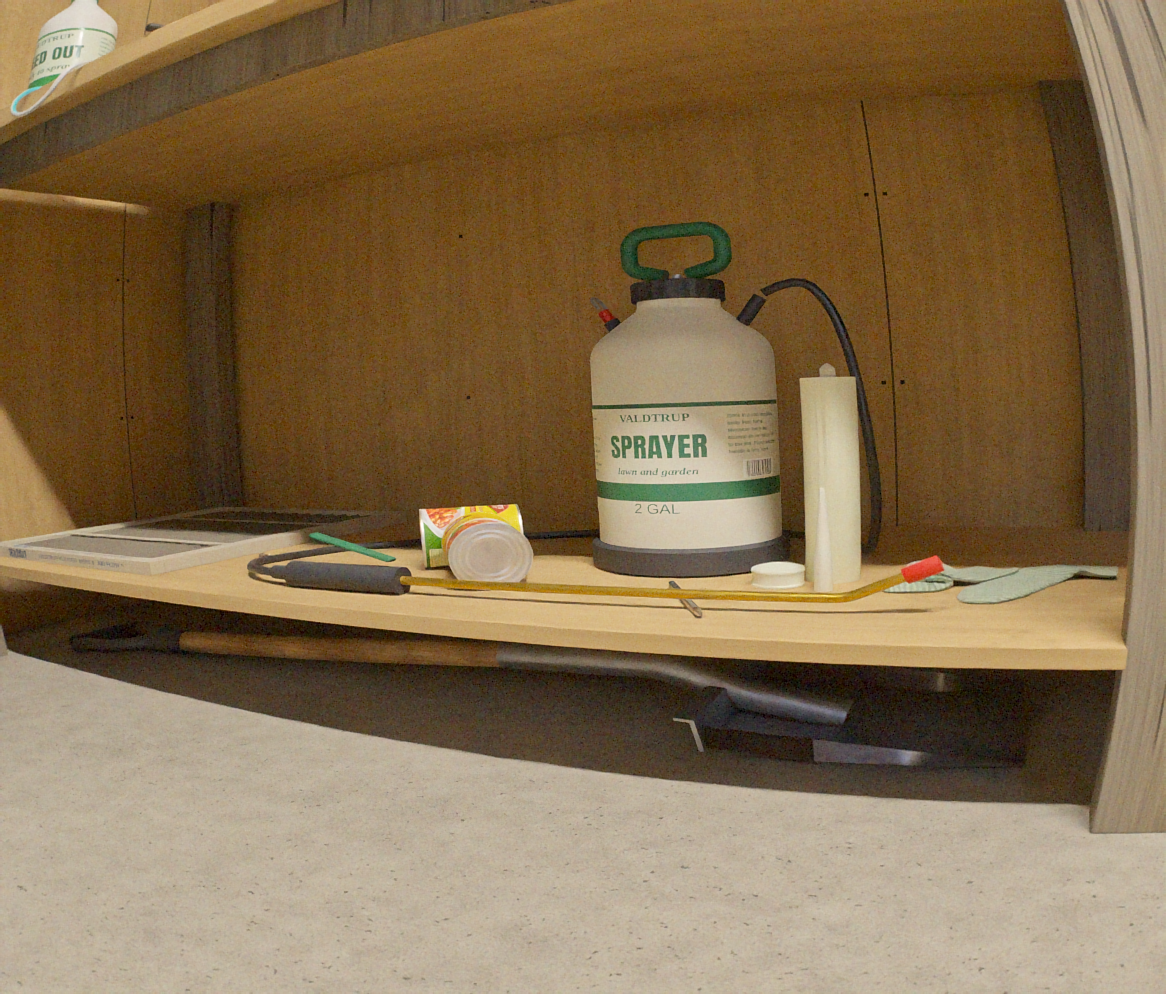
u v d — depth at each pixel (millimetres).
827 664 978
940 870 553
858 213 1159
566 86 1070
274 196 1555
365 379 1511
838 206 1168
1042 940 437
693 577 903
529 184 1347
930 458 1165
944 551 969
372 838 656
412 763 822
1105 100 506
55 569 1035
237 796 729
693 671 897
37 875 537
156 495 1616
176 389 1658
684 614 750
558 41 907
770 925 506
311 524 1344
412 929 515
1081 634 596
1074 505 1092
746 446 904
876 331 1173
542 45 917
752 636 668
